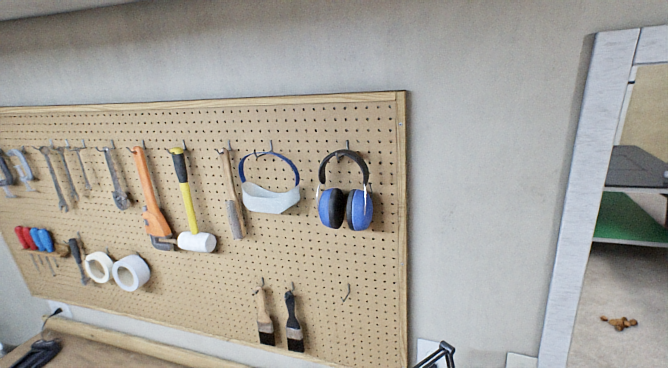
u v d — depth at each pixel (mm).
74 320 1626
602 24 603
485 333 907
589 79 626
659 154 4549
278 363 1241
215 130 924
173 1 857
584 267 748
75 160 1162
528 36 643
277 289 1066
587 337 2477
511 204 764
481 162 752
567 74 644
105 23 949
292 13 770
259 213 978
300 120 830
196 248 1012
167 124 972
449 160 774
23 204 1359
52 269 1413
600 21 603
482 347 926
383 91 750
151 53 935
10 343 1947
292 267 1011
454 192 797
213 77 898
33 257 1430
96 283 1399
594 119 644
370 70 759
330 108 794
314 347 1106
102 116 1045
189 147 976
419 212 844
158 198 1095
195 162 989
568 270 761
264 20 797
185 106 925
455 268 867
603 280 3016
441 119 747
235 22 823
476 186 775
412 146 790
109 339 1542
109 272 1239
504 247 805
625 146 3956
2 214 1435
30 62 1099
